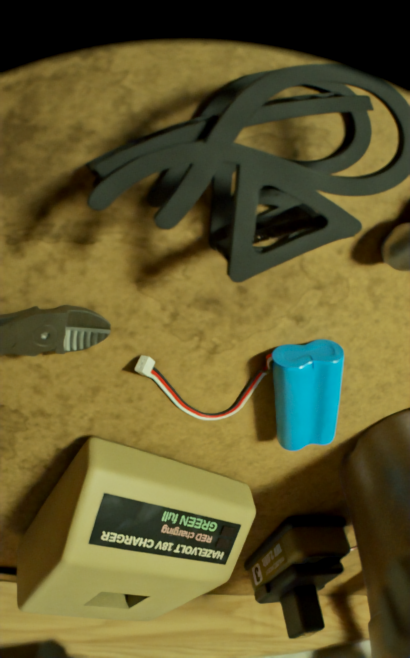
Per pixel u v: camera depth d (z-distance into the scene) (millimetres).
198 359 181
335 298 151
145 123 71
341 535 354
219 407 214
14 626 370
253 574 412
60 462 236
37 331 138
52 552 225
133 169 69
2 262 113
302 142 79
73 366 172
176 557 247
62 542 213
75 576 230
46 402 189
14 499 263
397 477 219
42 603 268
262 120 56
